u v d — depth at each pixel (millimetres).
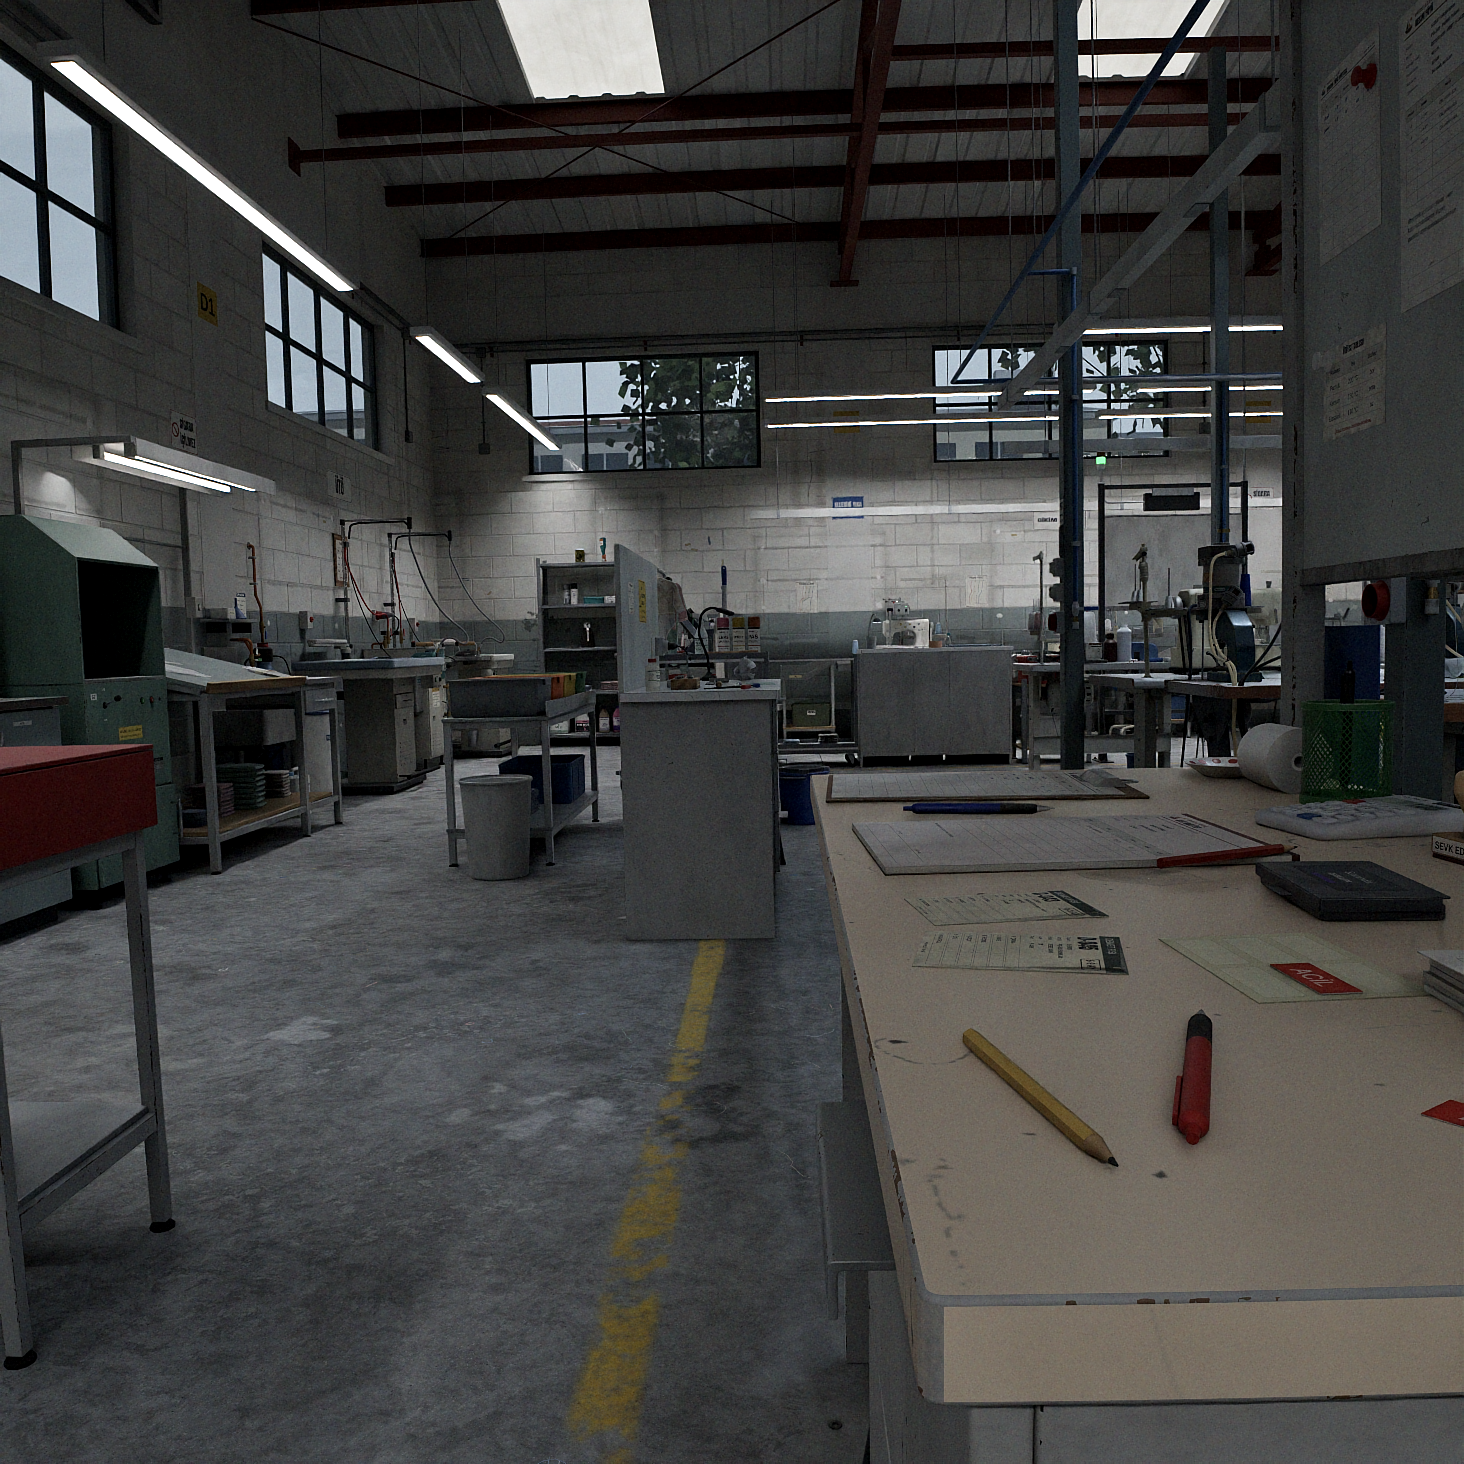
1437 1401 309
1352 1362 294
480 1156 2182
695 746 3723
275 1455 1357
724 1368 1517
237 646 7125
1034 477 11063
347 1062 2700
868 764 8960
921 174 9768
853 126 7832
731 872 3752
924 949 634
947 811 1128
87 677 4896
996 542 11127
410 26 7789
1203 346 10878
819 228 10806
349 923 4096
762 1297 1685
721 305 11043
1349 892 680
